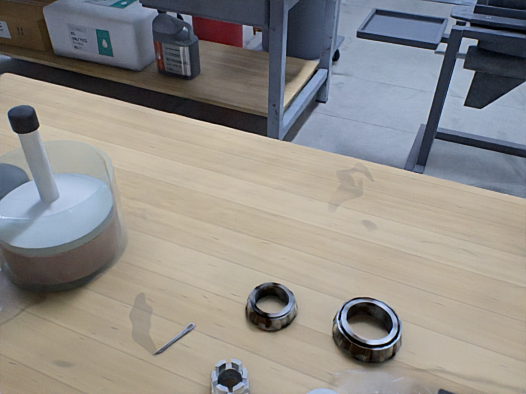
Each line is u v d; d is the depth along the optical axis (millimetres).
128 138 639
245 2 1662
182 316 429
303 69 2350
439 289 452
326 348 406
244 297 445
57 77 2712
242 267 471
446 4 3554
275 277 462
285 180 573
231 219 522
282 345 408
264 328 418
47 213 443
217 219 523
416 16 1766
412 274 466
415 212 531
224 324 423
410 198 549
